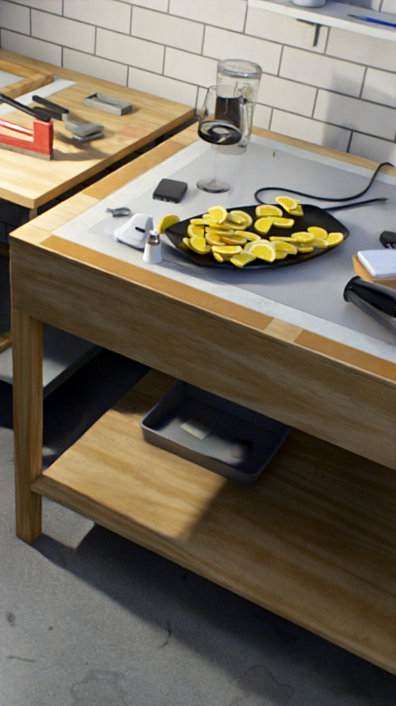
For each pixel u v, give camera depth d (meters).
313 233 1.860
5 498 2.395
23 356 1.922
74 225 1.819
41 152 2.096
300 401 1.604
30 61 2.663
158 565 2.261
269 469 2.278
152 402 2.450
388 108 2.250
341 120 2.326
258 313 1.616
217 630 2.119
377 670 2.077
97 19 2.537
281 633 2.132
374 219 1.984
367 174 2.188
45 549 2.266
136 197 1.951
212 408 2.450
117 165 2.755
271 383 1.617
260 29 2.314
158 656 2.045
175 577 2.236
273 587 1.967
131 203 1.925
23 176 2.024
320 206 2.011
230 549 2.044
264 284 1.703
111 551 2.283
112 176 2.025
